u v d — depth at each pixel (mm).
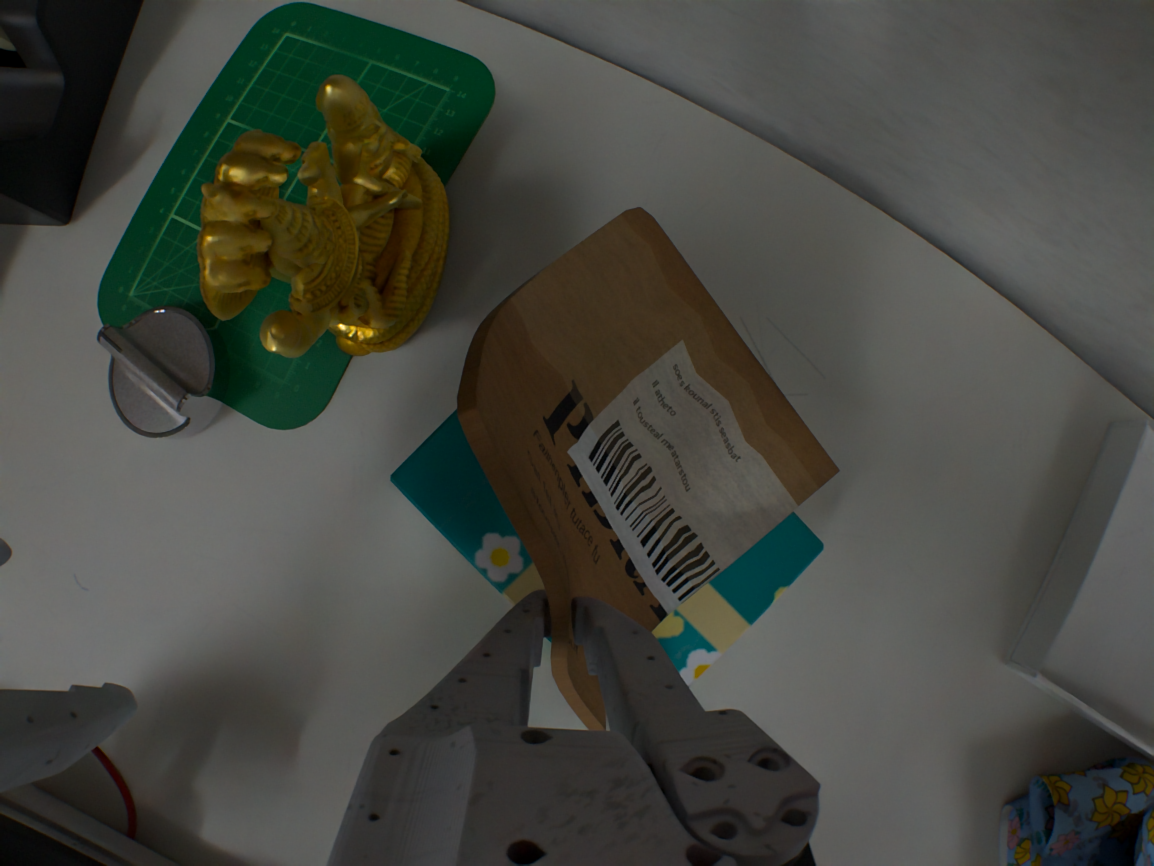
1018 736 236
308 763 235
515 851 67
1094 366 260
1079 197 177
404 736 91
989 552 240
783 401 182
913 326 243
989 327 244
